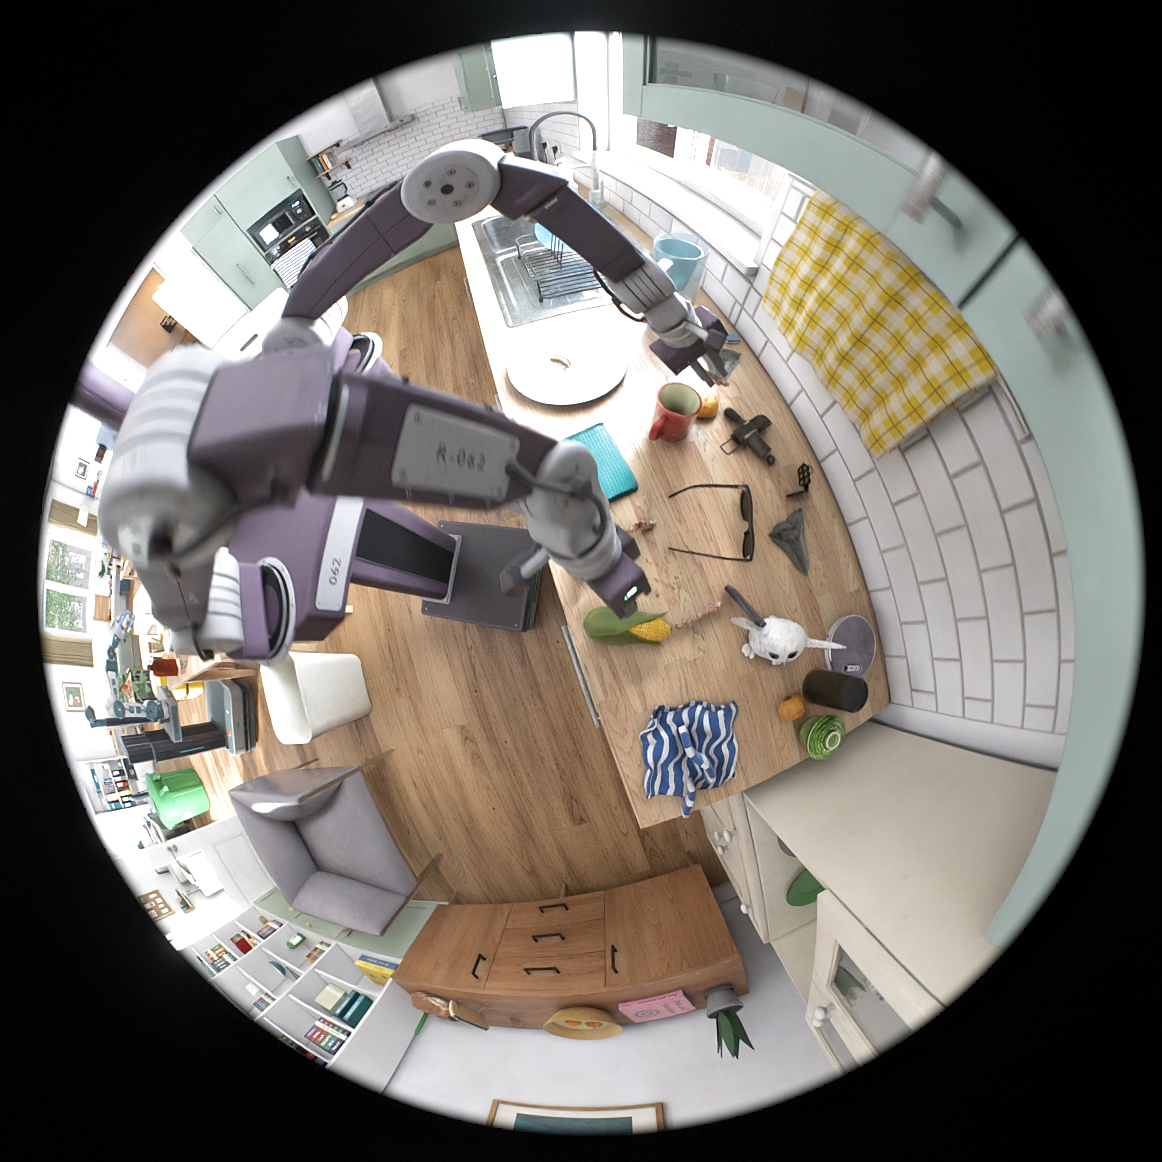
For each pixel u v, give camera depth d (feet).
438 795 4.622
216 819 4.327
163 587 0.330
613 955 2.323
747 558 1.824
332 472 0.376
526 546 4.244
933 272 0.181
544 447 0.704
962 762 0.931
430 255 6.233
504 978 2.104
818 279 1.014
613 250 0.785
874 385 1.101
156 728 4.679
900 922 0.404
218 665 4.346
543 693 4.808
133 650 4.017
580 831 4.516
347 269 0.609
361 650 4.939
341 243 0.489
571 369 2.144
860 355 1.076
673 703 1.880
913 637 1.521
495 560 4.233
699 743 1.790
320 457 0.354
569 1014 1.547
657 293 0.985
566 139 1.943
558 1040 1.415
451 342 5.662
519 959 2.486
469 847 4.489
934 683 1.352
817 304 1.113
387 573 2.787
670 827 4.487
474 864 4.440
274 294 2.956
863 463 1.602
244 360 0.234
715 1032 1.161
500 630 4.932
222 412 0.218
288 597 1.043
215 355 0.197
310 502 1.089
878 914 0.523
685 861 4.383
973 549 0.954
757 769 1.808
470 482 0.590
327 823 3.048
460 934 3.004
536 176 0.462
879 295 0.724
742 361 2.155
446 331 5.719
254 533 1.088
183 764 4.543
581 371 2.139
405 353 5.687
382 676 4.881
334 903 2.332
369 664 4.908
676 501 2.022
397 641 4.945
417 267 6.226
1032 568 0.575
